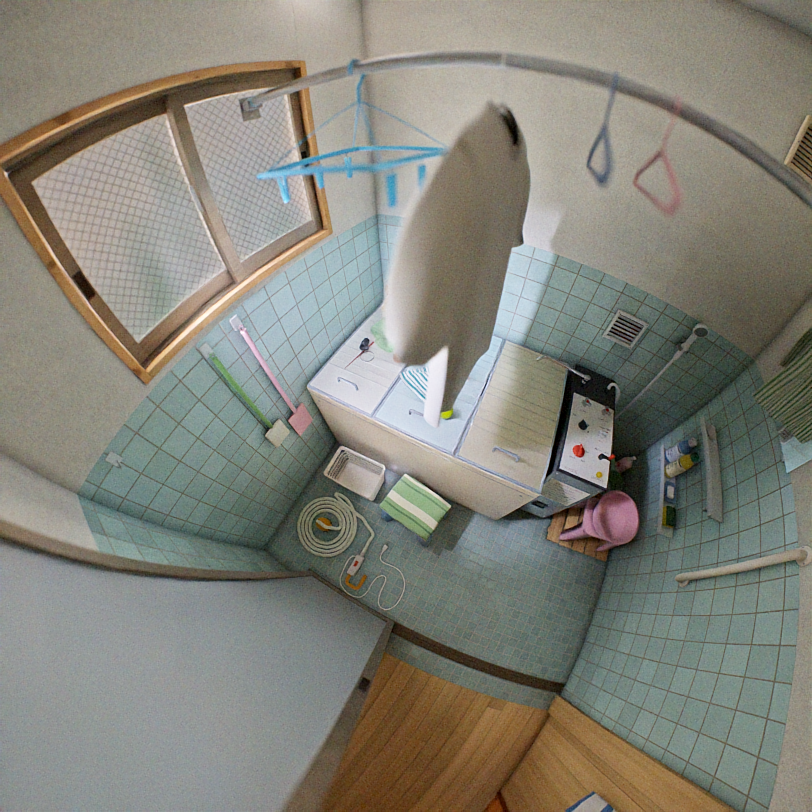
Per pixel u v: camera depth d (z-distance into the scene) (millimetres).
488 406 1110
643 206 580
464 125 220
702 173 369
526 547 1324
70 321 288
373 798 466
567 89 420
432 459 1118
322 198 799
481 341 812
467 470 1033
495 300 720
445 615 1142
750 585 322
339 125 668
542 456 976
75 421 349
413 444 1089
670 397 1023
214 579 529
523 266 1005
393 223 1125
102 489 440
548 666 929
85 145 154
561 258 893
